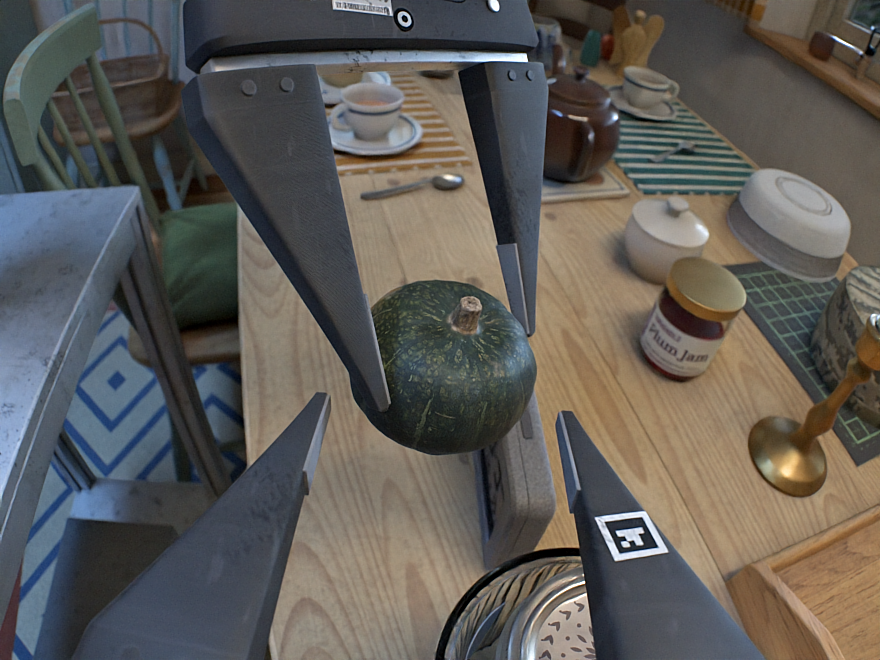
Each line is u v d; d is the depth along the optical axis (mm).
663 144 897
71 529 822
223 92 142
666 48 1637
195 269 897
